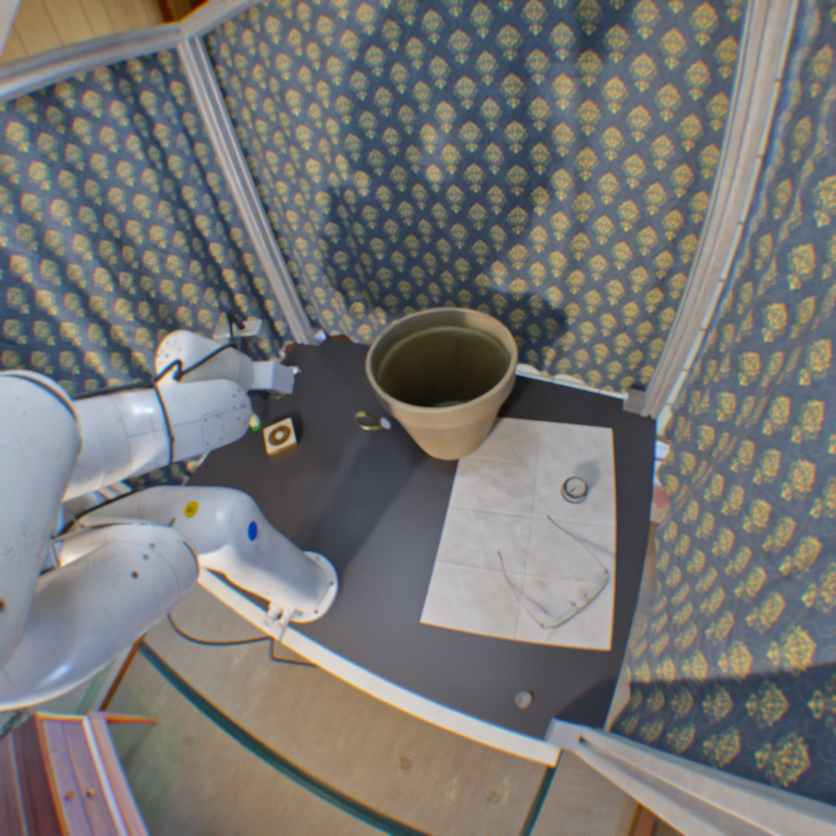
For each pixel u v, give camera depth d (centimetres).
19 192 32.5
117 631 19.3
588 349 71.7
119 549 23.7
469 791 84.6
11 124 26.8
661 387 63.6
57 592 16.9
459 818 78.6
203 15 37.2
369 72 45.2
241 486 74.6
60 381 47.8
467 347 70.4
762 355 31.9
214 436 35.7
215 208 68.9
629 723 33.2
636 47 29.3
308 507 69.2
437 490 67.7
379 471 72.2
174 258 63.4
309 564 53.1
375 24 38.6
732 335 41.5
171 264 63.5
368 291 84.4
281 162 65.1
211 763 94.0
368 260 76.6
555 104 40.2
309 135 57.8
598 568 53.4
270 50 44.5
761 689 16.5
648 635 41.7
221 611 136.7
